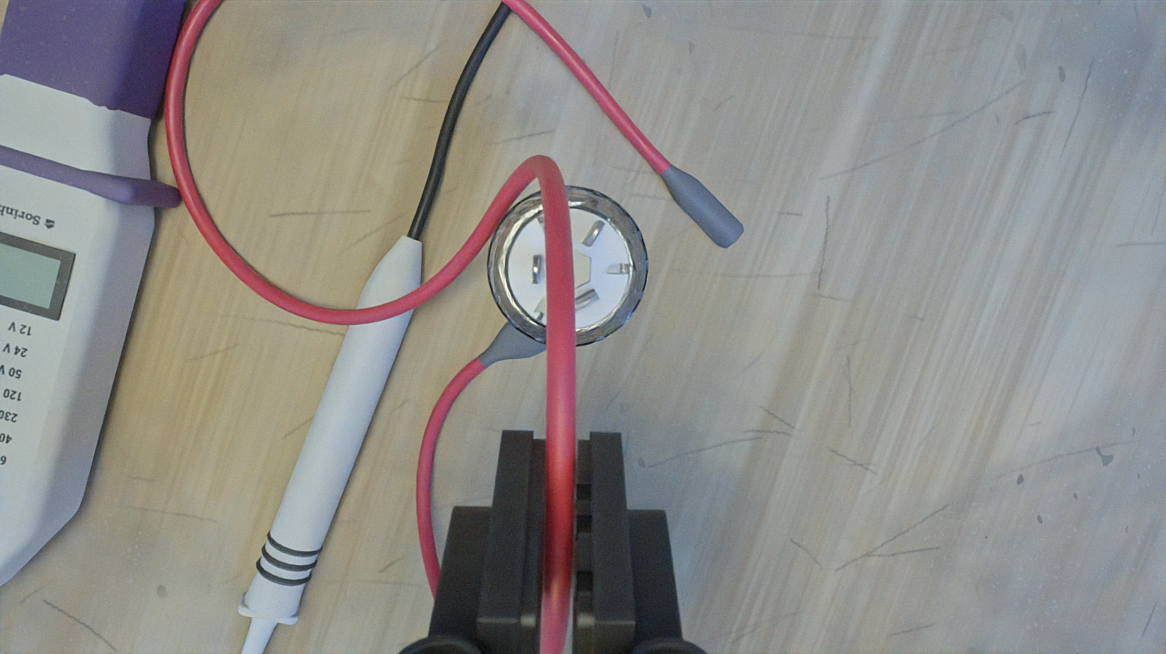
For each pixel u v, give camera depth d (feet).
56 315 0.747
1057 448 0.917
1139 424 0.919
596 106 0.855
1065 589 0.933
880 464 0.908
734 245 0.877
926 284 0.892
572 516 0.426
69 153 0.738
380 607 0.894
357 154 0.847
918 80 0.870
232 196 0.845
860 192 0.878
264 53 0.833
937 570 0.923
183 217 0.844
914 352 0.898
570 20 0.846
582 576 0.340
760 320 0.886
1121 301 0.905
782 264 0.881
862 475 0.908
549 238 0.456
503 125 0.852
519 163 0.857
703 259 0.876
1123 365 0.912
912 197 0.882
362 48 0.838
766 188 0.873
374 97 0.843
